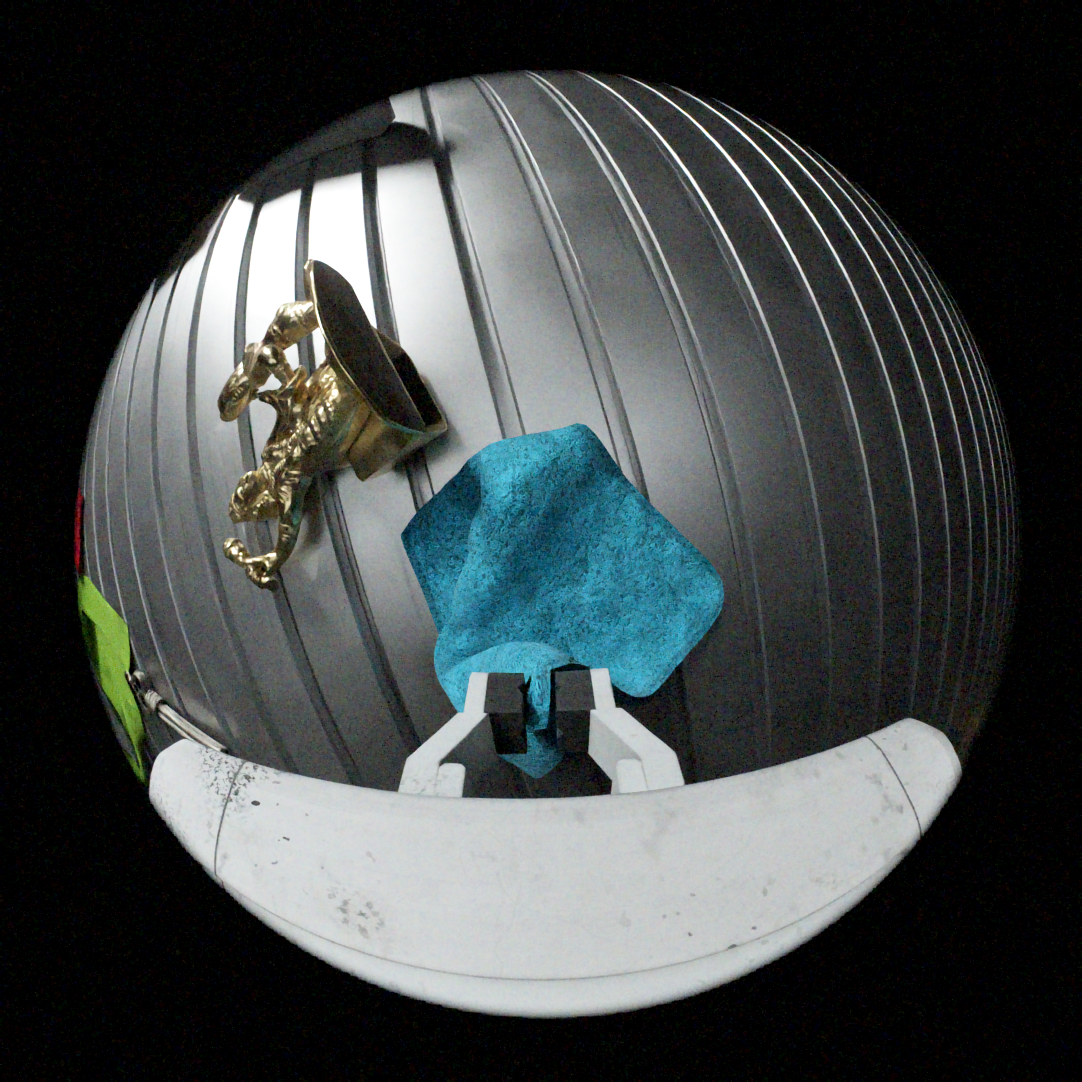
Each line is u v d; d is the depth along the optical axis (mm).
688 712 214
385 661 216
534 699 107
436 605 197
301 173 168
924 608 213
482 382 193
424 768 80
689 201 184
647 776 77
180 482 190
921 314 192
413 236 182
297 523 177
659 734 212
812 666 212
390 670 217
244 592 198
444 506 186
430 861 53
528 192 181
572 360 193
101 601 191
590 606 199
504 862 54
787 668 212
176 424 186
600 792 215
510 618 189
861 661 214
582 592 198
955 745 201
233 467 191
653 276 189
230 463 191
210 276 175
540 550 184
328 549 198
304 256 191
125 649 195
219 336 182
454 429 194
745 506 202
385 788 212
